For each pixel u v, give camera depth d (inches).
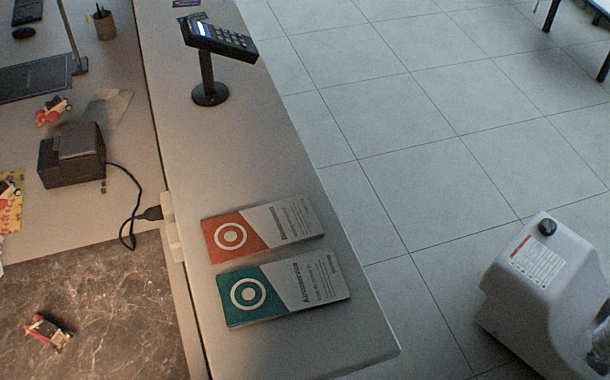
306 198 38.89
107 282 49.78
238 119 45.23
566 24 140.50
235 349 31.43
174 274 50.71
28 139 63.16
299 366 30.79
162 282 49.97
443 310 81.02
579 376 66.26
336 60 124.49
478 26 137.13
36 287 49.10
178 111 45.88
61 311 47.49
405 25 136.01
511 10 144.05
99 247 52.48
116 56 75.00
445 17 139.59
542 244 72.22
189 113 45.71
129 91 69.42
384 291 83.25
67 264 51.00
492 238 90.39
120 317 47.34
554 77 122.84
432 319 79.98
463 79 120.78
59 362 44.11
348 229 91.33
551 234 72.92
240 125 44.73
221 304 33.46
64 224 54.43
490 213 94.12
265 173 41.08
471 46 130.35
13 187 55.50
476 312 80.77
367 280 34.85
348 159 102.55
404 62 124.61
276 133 44.12
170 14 57.00
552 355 68.39
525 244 72.20
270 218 37.60
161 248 52.59
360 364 31.01
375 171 100.55
